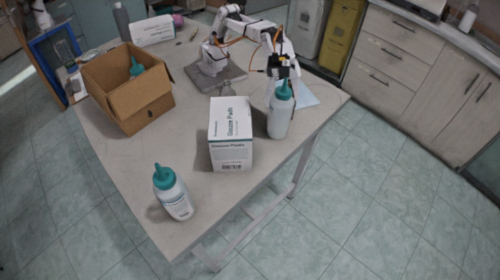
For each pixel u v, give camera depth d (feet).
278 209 4.114
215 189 1.568
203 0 9.299
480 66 2.947
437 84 3.878
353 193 4.340
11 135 4.969
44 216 3.673
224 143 1.382
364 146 5.080
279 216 4.034
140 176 1.601
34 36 3.915
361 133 5.326
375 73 4.884
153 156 1.712
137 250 3.523
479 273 3.154
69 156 4.613
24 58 8.141
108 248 3.484
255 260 3.555
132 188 1.538
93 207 3.920
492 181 3.853
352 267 3.477
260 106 2.081
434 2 3.071
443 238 3.704
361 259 3.555
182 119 1.956
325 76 6.706
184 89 2.209
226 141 1.367
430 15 3.299
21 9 4.258
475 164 4.079
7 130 5.093
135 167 1.645
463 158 4.210
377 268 3.445
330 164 4.743
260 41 1.464
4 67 7.867
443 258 3.454
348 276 3.387
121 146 1.760
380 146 5.104
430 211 4.081
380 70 4.740
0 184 3.967
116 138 1.810
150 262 3.424
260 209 4.105
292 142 1.840
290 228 3.903
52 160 4.517
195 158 1.715
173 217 1.396
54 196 3.970
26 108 5.698
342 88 6.121
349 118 5.620
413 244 3.674
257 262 3.536
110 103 1.480
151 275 3.296
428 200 4.240
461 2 3.249
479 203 4.157
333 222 3.975
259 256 3.597
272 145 1.814
